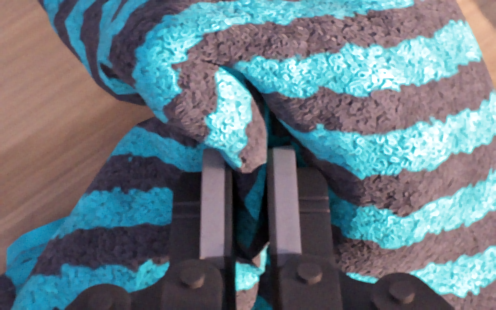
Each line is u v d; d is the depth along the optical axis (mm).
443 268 292
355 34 264
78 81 373
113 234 291
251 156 263
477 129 285
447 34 281
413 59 269
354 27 265
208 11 257
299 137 270
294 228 253
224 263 250
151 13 258
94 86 373
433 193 275
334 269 243
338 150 266
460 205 286
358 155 265
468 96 281
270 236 252
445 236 287
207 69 255
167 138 287
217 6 259
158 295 246
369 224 274
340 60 259
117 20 265
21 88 373
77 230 297
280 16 259
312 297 237
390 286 236
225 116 256
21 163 369
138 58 253
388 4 275
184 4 259
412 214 274
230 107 257
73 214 303
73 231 298
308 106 259
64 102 372
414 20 275
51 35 376
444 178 277
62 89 373
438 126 271
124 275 287
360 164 266
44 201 367
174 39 250
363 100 261
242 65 254
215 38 251
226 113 256
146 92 257
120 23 263
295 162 269
